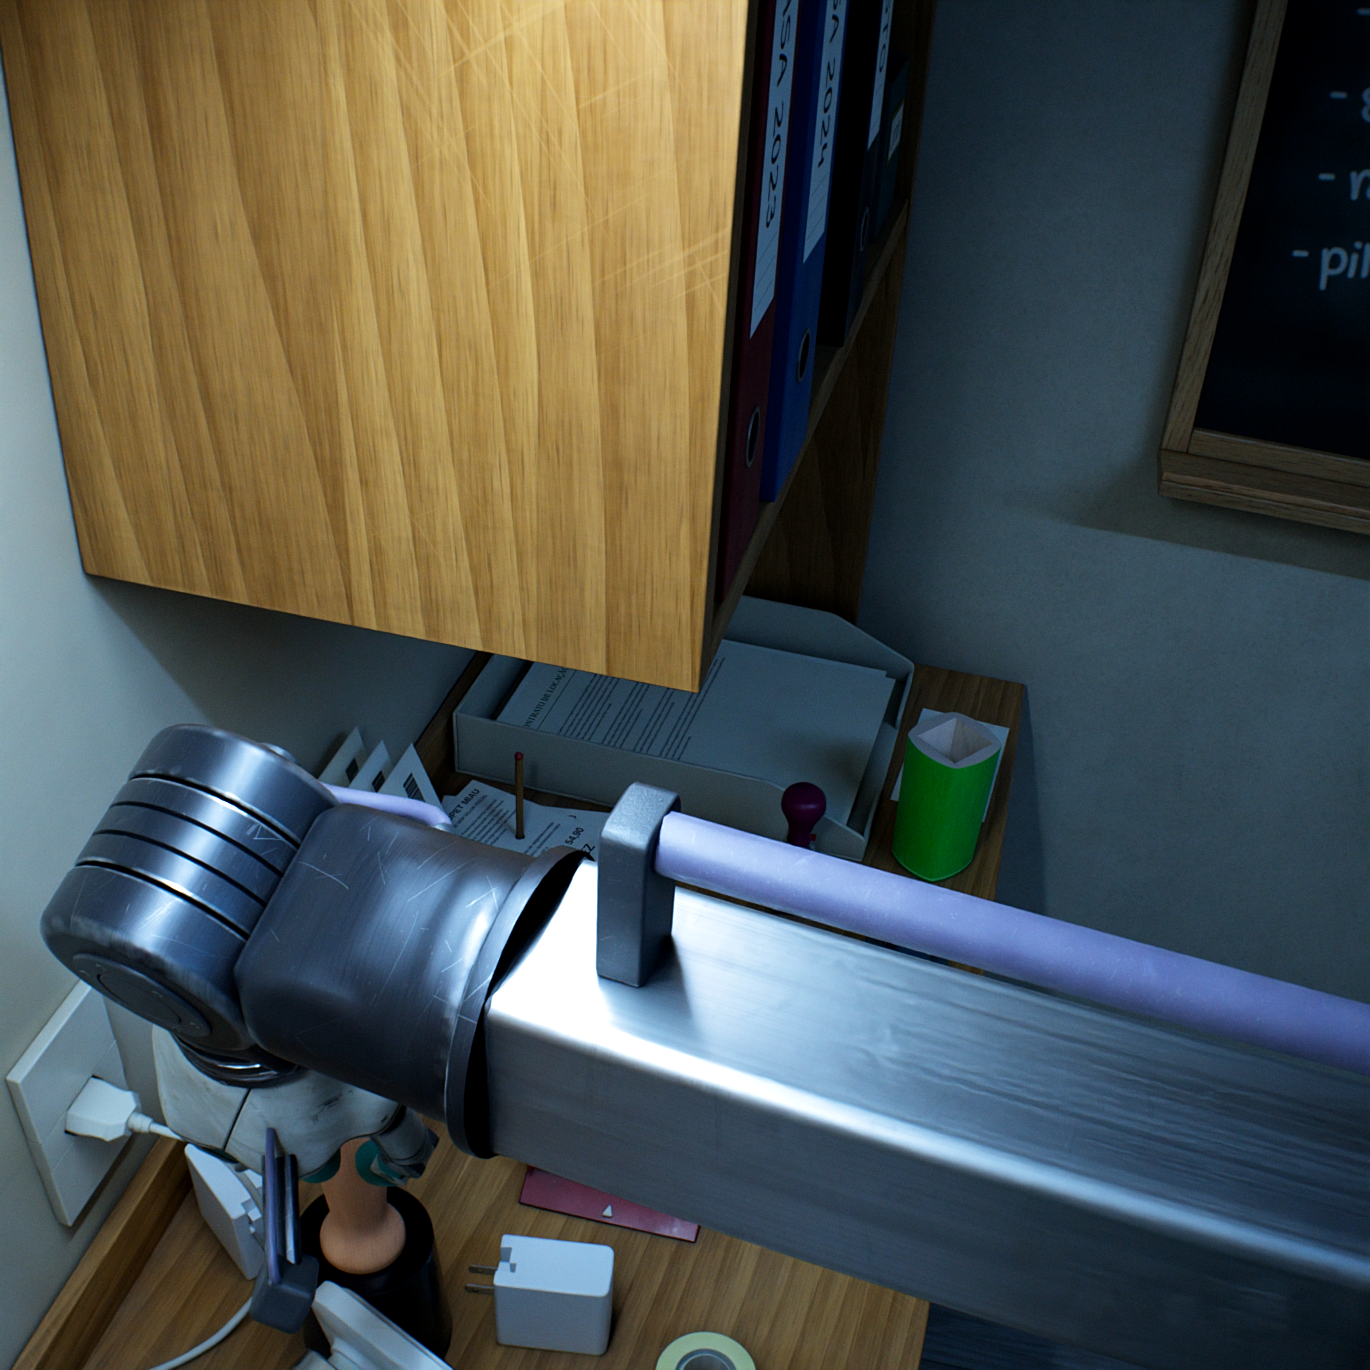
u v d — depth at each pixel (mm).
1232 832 1443
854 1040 349
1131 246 1165
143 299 601
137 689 763
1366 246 1105
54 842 711
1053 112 1124
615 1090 351
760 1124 339
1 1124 701
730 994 359
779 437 712
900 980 365
